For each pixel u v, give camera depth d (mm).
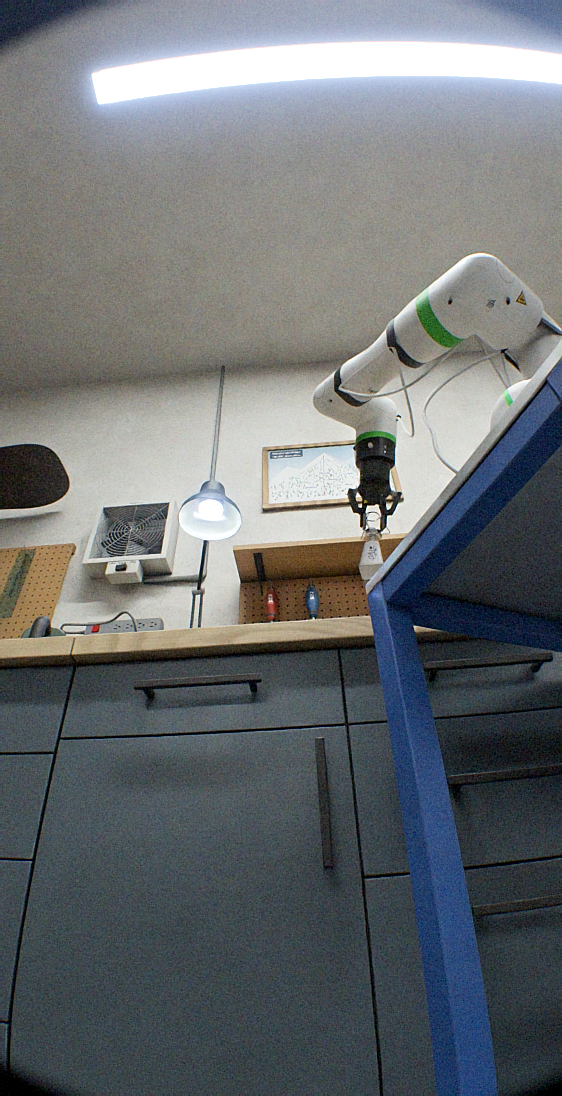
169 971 549
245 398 2287
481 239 2033
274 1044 496
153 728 749
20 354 2344
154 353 2387
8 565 1695
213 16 1414
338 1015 512
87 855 638
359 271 2134
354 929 569
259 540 1725
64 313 2209
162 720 756
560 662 772
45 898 604
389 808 657
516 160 1794
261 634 812
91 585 1646
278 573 1570
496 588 597
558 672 762
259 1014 516
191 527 1254
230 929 576
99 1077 471
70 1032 504
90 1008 522
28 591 1616
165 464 2021
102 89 1537
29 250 1986
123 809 675
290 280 2155
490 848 614
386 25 1451
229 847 638
